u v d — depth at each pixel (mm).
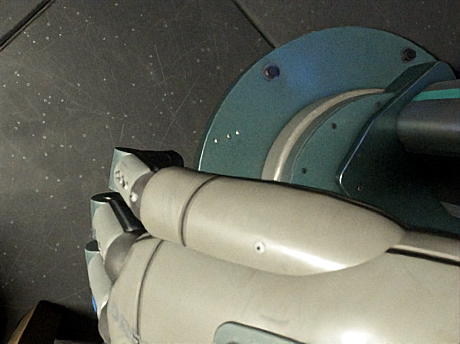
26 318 576
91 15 577
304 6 654
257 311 79
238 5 636
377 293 69
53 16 565
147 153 138
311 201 83
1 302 597
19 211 587
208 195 90
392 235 75
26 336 508
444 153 483
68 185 599
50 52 570
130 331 97
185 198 92
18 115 570
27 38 561
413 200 568
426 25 715
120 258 105
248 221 84
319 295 74
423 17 711
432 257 70
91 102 592
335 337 70
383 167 549
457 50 738
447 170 506
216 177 95
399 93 550
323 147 540
